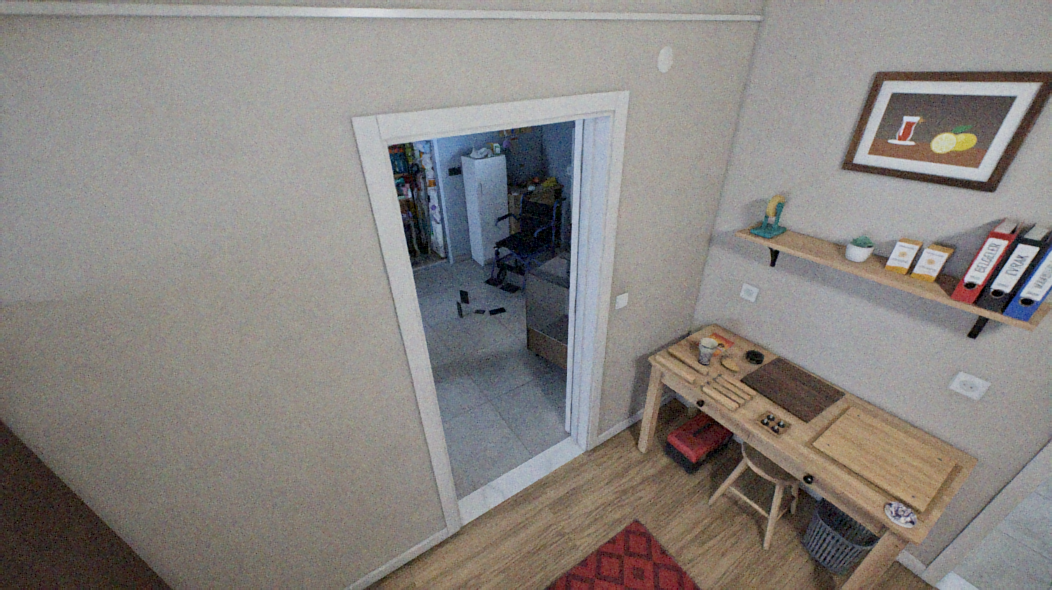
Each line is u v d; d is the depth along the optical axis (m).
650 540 2.104
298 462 1.473
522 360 3.418
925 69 1.411
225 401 1.239
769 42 1.787
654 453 2.570
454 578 1.992
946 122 1.398
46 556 0.950
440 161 4.483
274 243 1.127
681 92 1.720
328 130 1.082
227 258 1.081
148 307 1.033
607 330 2.169
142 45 0.838
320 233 1.181
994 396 1.514
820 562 1.985
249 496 1.424
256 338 1.209
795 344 2.100
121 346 1.038
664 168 1.866
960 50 1.331
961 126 1.371
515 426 2.804
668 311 2.426
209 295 1.095
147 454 1.182
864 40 1.522
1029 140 1.267
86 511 1.126
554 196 5.166
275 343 1.246
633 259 2.029
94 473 1.129
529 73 1.318
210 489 1.334
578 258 2.028
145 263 0.992
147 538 1.290
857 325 1.830
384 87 1.110
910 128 1.479
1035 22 1.193
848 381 1.935
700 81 1.753
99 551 1.121
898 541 1.419
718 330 2.417
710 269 2.400
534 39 1.279
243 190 1.037
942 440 1.691
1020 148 1.280
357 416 1.528
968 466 1.582
